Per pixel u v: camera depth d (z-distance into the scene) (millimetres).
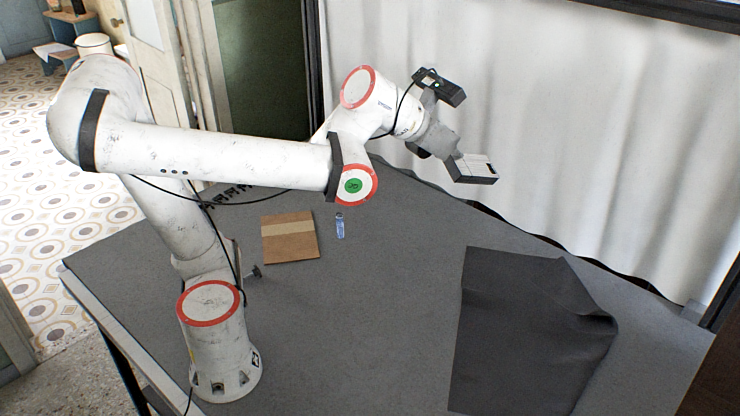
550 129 1306
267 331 1210
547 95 1270
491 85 1385
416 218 1539
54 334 2293
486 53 1348
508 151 1424
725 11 914
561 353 1155
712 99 1047
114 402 2029
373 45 1598
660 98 1097
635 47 1090
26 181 3235
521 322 1219
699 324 1211
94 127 732
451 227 1506
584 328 1210
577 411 1047
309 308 1265
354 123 907
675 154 1142
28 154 3488
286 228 1500
